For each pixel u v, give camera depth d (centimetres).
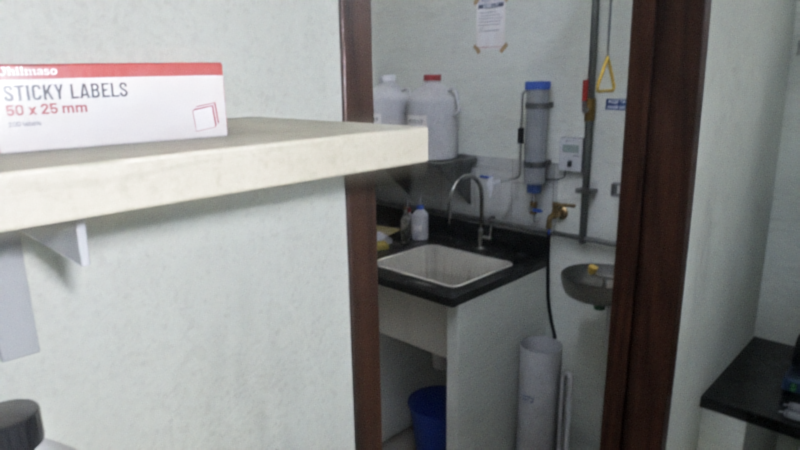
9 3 37.4
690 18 124.9
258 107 51.7
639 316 145.2
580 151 232.4
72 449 35.8
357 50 58.0
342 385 64.4
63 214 23.3
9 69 26.6
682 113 129.6
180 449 51.4
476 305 221.8
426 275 279.4
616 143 225.9
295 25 53.0
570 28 230.0
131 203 25.2
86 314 44.0
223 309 52.4
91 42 41.3
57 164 23.5
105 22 41.7
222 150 27.9
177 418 50.7
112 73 29.3
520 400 241.4
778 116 181.9
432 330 233.2
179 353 49.9
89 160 24.5
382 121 277.6
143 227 46.1
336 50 56.7
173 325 49.2
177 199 26.7
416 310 237.1
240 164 28.7
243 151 28.7
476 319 223.2
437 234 294.8
